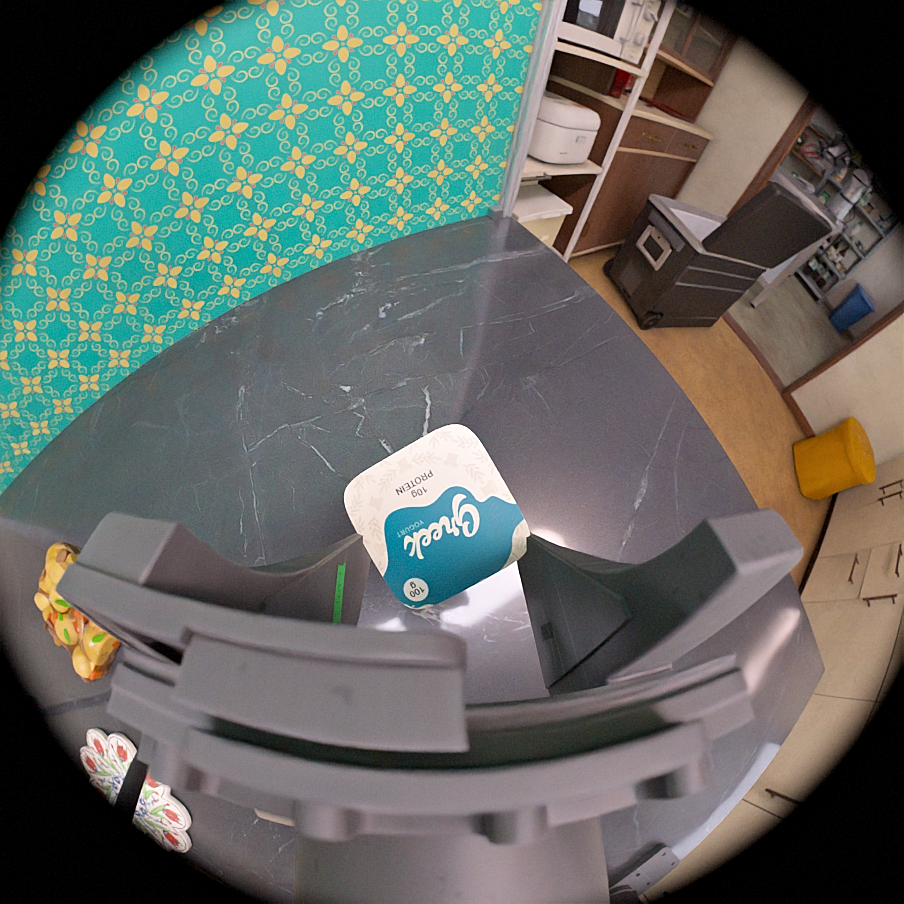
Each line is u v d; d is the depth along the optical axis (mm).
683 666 255
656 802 190
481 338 371
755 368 1432
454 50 201
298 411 317
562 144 754
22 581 182
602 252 1578
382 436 317
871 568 602
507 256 433
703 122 914
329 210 329
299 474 295
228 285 329
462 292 396
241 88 148
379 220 384
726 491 334
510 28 186
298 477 294
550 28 183
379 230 399
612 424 348
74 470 255
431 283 397
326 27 132
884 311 1494
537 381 357
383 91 222
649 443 345
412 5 137
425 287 393
